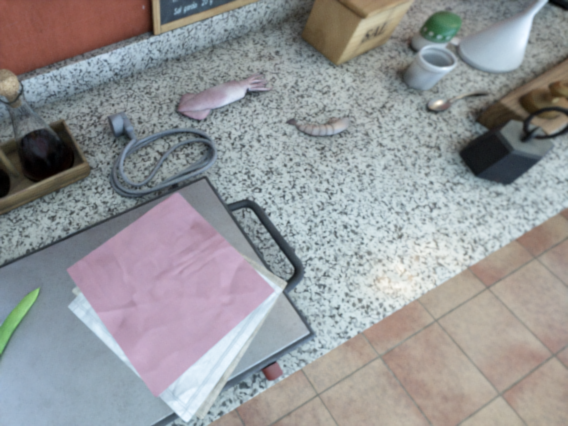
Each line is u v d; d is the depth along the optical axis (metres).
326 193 0.467
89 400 0.324
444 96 0.549
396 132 0.515
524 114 0.472
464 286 1.340
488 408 1.145
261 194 0.468
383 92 0.555
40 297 0.372
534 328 1.261
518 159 0.434
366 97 0.551
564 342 1.237
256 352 0.341
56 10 0.458
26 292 0.375
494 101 0.541
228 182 0.479
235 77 0.578
